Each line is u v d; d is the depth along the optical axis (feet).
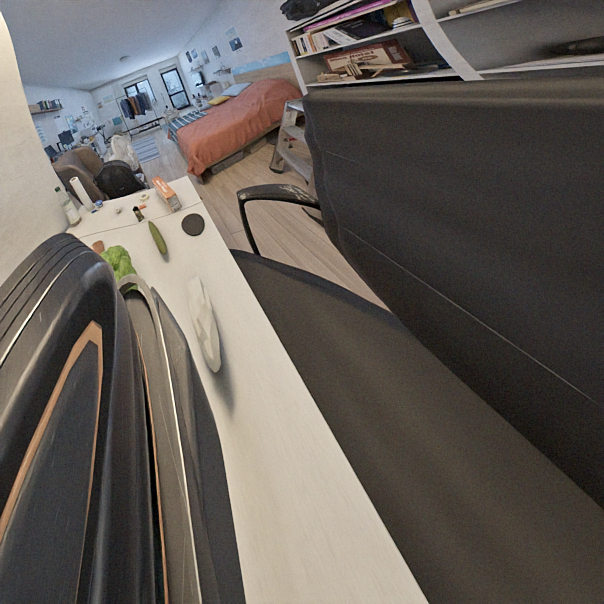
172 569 0.197
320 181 1.280
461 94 0.836
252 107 5.230
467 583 1.047
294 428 0.815
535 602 1.047
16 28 3.923
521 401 1.069
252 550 0.769
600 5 2.800
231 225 2.884
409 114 0.901
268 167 3.973
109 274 0.165
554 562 1.074
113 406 0.166
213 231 1.282
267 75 6.292
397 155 0.974
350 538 0.755
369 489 1.099
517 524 1.094
